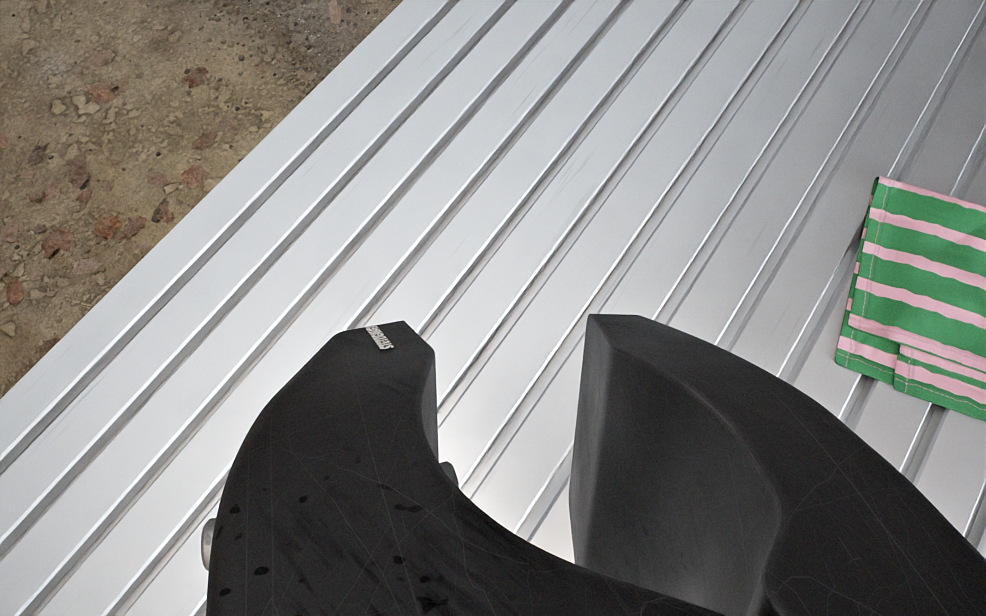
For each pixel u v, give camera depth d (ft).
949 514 0.989
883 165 1.253
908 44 1.388
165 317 1.191
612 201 1.248
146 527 1.038
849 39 1.391
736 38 1.404
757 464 0.205
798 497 0.188
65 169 4.371
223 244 1.294
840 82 1.341
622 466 0.327
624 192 1.255
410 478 0.195
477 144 1.319
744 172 1.261
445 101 1.370
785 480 0.196
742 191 1.288
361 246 1.233
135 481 1.071
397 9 1.488
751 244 1.196
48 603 0.998
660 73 1.373
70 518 1.049
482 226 1.239
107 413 1.120
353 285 1.200
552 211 1.245
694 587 0.263
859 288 1.141
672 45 1.404
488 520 0.177
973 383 1.063
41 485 1.073
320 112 1.373
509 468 1.049
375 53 1.435
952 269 1.141
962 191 1.249
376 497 0.186
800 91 1.338
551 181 1.275
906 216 1.193
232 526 0.174
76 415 1.121
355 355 0.311
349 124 1.356
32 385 1.148
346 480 0.194
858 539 0.172
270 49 4.749
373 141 1.339
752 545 0.207
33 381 1.151
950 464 1.019
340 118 1.393
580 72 1.385
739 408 0.240
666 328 0.357
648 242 1.208
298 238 1.247
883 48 1.373
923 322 1.103
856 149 1.271
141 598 0.994
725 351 0.311
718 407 0.240
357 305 1.182
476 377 1.115
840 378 1.084
